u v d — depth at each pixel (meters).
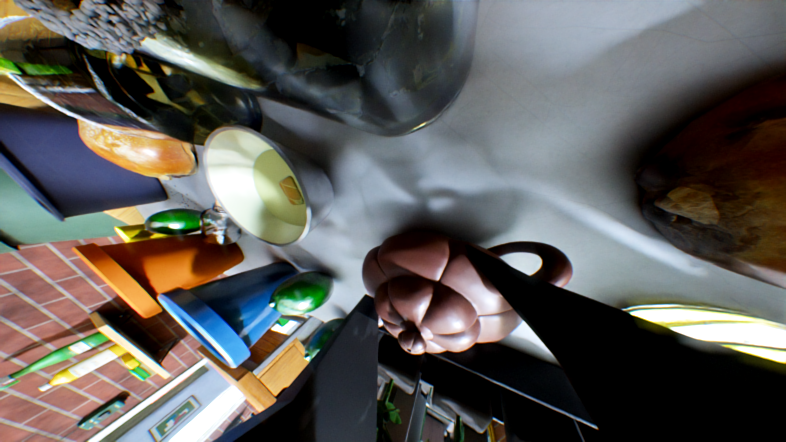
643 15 0.057
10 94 0.292
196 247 0.232
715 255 0.057
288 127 0.136
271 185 0.141
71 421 0.803
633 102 0.065
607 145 0.072
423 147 0.102
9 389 0.664
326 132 0.124
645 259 0.083
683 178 0.052
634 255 0.084
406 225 0.130
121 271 0.171
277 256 0.238
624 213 0.079
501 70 0.075
